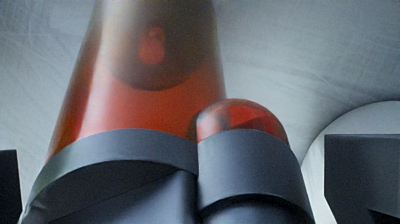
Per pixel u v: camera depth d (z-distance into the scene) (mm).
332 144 100
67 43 202
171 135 107
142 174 101
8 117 213
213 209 94
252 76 209
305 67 208
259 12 199
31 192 108
